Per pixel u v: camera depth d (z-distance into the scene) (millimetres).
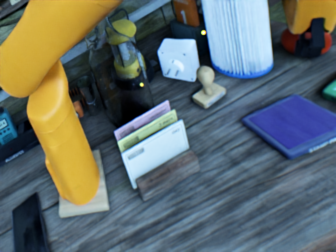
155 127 372
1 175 562
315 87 369
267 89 405
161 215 332
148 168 363
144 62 586
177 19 606
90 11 194
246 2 397
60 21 213
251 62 429
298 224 260
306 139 310
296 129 325
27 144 578
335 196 264
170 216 326
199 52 550
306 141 309
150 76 563
